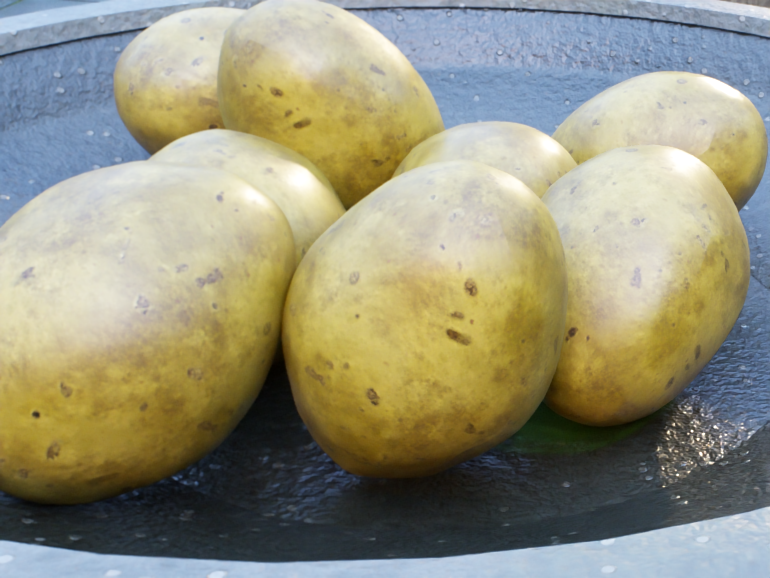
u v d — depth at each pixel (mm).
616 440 377
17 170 456
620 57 584
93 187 294
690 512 323
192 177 302
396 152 423
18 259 280
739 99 457
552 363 321
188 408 291
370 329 292
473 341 296
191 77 439
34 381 274
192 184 300
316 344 298
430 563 209
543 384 320
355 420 302
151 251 284
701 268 351
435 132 440
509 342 300
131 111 442
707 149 445
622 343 342
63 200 290
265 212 311
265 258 305
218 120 445
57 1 3260
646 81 456
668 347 348
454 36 581
